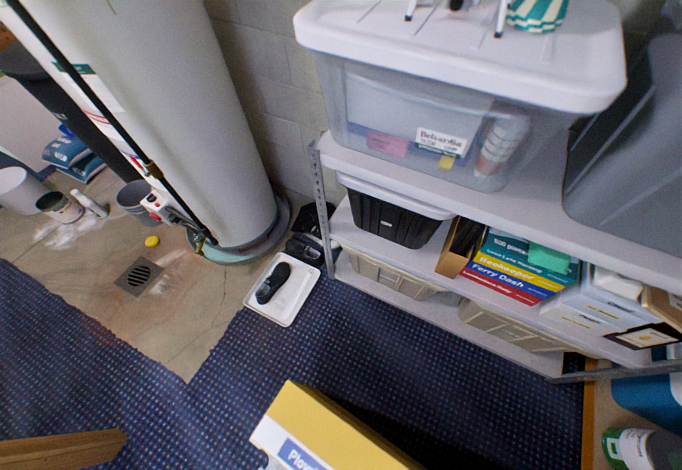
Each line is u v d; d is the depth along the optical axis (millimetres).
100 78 749
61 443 932
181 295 1536
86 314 1479
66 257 1663
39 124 1943
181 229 1771
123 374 1322
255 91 1356
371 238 1130
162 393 1280
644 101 472
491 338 1338
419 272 1051
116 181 1992
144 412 1240
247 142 1215
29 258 1659
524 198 692
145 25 706
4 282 1572
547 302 941
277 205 1719
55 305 1501
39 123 1941
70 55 698
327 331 1428
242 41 1164
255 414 1236
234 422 1220
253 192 1365
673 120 417
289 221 1804
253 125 1572
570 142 805
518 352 1304
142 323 1454
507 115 621
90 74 737
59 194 1756
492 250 850
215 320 1462
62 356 1364
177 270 1617
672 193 495
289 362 1350
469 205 680
